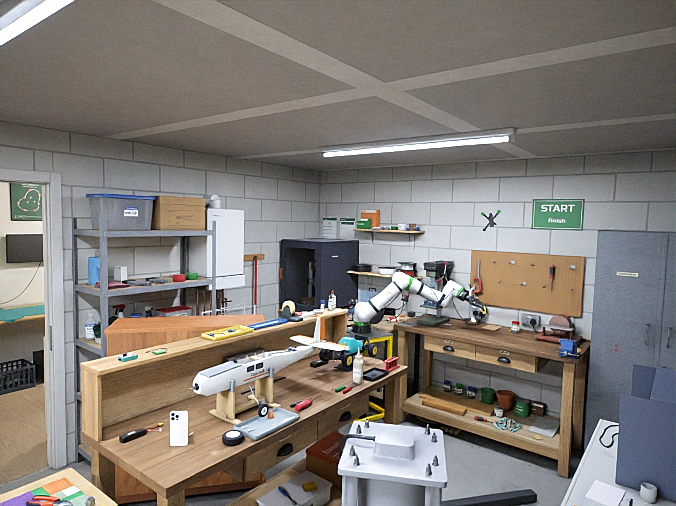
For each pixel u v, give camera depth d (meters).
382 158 4.116
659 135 2.800
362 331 3.766
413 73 1.731
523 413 3.816
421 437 2.066
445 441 3.781
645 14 1.212
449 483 3.177
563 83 1.813
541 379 3.936
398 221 4.732
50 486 1.778
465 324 4.143
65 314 3.231
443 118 2.466
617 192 3.533
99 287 3.111
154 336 2.726
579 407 3.681
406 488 1.804
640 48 1.441
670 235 3.019
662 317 3.065
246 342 2.597
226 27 1.352
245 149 3.777
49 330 3.191
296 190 5.043
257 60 1.631
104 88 2.050
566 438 3.268
